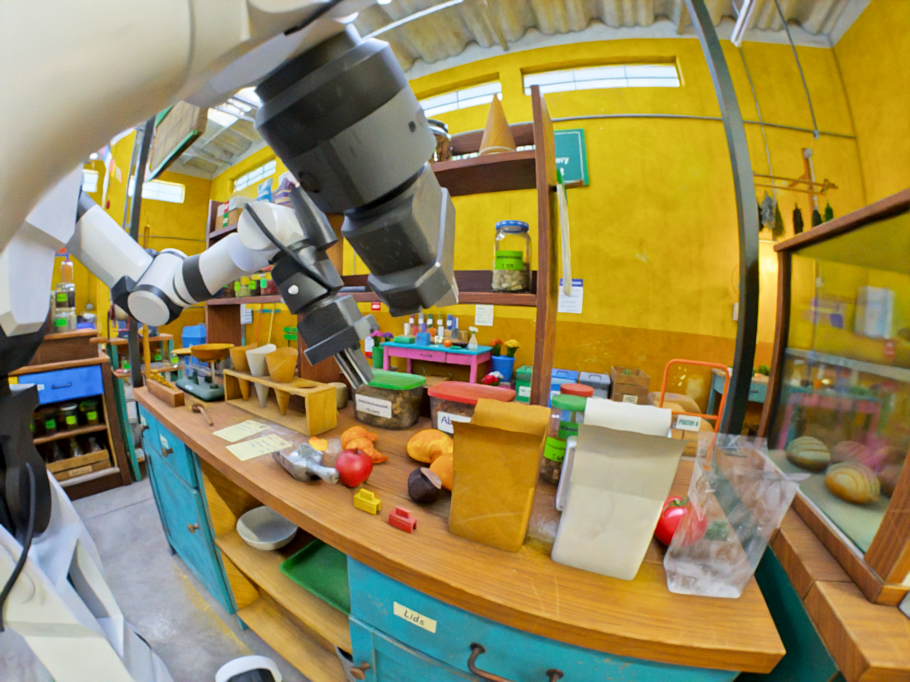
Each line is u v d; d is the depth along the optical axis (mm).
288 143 139
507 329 3398
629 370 2646
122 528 1276
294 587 696
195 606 951
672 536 318
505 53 2865
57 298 1354
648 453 279
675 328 2453
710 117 1839
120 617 286
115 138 60
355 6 93
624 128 2395
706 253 2187
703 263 2219
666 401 2214
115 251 390
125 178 3702
